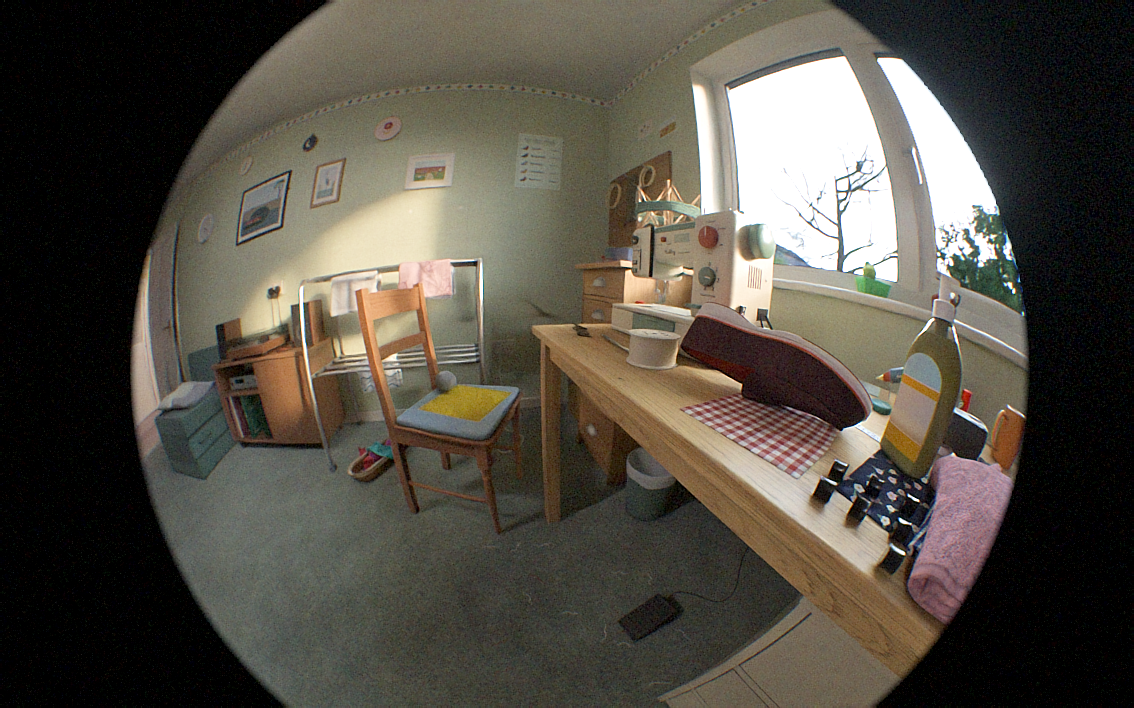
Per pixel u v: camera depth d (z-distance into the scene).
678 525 0.979
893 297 0.447
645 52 0.863
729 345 0.339
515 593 0.680
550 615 0.614
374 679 0.250
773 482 0.175
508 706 0.305
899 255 0.393
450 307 1.622
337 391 1.381
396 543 0.771
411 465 1.239
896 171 0.279
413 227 1.378
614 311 0.769
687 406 0.311
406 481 0.882
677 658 0.450
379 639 0.389
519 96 1.273
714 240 0.421
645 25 0.613
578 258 1.820
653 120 1.126
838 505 0.134
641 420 0.315
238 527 0.415
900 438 0.147
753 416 0.283
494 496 0.854
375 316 0.764
